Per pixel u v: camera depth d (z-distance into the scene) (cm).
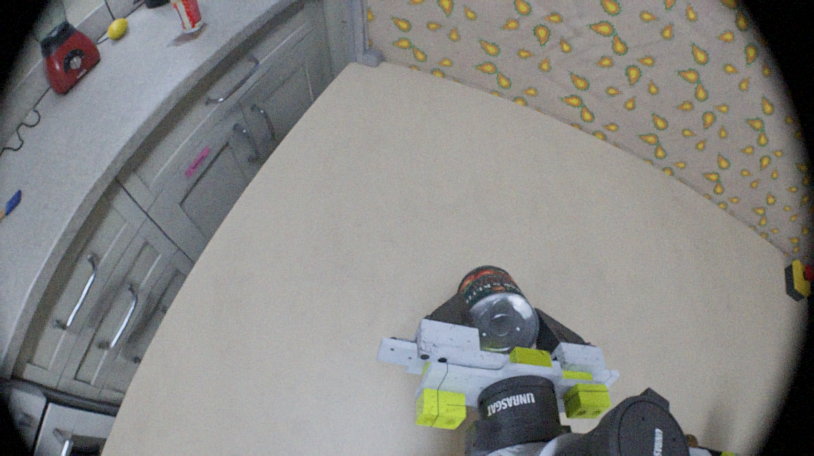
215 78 71.8
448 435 41.2
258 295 49.1
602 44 47.2
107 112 57.4
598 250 52.5
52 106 61.7
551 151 61.1
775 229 50.1
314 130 62.5
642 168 60.4
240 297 48.9
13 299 38.6
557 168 59.4
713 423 38.4
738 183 50.1
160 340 45.5
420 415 23.5
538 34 51.8
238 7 72.7
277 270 50.8
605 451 11.4
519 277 50.6
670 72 43.7
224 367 44.4
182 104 65.3
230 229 53.7
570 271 51.0
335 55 113.2
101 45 73.0
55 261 44.8
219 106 76.5
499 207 55.7
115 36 70.3
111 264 61.6
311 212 55.0
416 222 54.4
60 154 53.1
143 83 60.7
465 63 63.9
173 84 59.4
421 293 49.6
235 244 52.6
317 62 106.0
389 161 59.3
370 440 41.0
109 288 62.6
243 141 90.9
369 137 61.6
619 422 12.2
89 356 60.3
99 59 68.9
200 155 77.4
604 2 40.9
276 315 47.9
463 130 62.6
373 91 67.0
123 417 39.7
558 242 53.1
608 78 51.8
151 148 63.1
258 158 93.9
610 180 58.7
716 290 49.0
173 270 82.7
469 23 56.0
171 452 38.3
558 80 57.6
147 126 56.8
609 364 44.6
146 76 61.8
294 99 105.7
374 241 53.0
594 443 12.3
